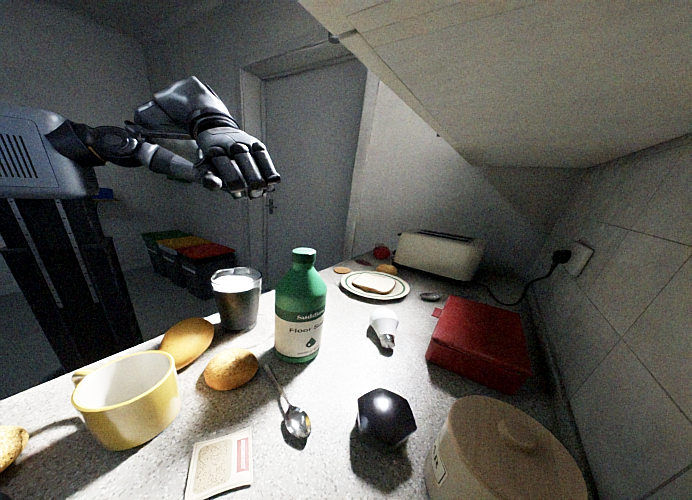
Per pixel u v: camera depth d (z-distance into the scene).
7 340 1.302
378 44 0.163
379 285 0.657
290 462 0.246
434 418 0.305
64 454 0.238
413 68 0.192
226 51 1.394
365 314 0.539
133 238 2.267
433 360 0.395
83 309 0.787
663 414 0.190
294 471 0.238
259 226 1.850
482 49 0.160
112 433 0.228
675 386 0.190
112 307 0.829
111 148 0.533
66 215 0.673
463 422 0.211
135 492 0.214
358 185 1.142
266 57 1.230
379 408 0.273
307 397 0.321
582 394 0.296
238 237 1.896
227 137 0.257
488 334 0.398
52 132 0.484
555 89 0.210
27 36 1.473
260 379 0.344
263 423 0.283
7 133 0.454
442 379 0.369
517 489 0.165
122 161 0.572
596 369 0.290
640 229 0.317
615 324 0.289
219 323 0.467
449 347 0.374
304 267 0.328
